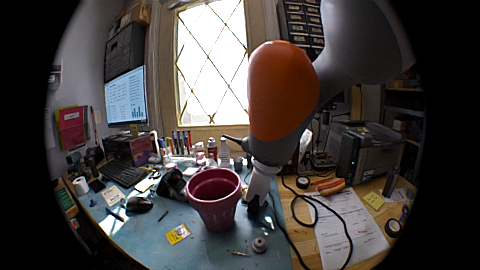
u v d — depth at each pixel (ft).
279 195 1.330
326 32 0.386
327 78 0.615
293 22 1.751
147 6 2.271
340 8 0.222
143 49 2.740
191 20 2.583
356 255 0.405
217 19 2.513
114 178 1.459
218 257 0.690
